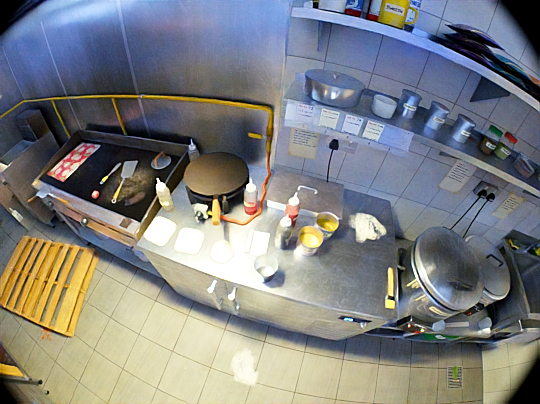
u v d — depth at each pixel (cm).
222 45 81.0
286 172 118.9
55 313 129.6
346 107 67.6
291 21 66.9
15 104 128.8
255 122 107.5
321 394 114.8
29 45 89.8
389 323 99.0
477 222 103.6
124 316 140.7
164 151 132.4
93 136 141.0
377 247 96.5
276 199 105.7
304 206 103.7
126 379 110.5
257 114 103.7
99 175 118.5
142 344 129.3
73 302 130.2
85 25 78.8
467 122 57.9
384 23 43.6
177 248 90.6
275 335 142.8
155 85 103.8
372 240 99.0
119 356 120.3
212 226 100.3
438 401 99.9
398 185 107.7
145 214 98.7
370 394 112.1
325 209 103.1
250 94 96.5
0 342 86.2
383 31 43.7
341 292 82.2
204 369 123.7
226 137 119.5
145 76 100.5
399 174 102.6
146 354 125.0
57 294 131.3
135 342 129.3
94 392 98.7
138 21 76.5
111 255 173.4
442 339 120.3
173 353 128.5
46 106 137.4
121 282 158.5
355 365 127.2
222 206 108.4
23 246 153.0
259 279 82.2
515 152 65.5
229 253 91.0
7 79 110.2
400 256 102.3
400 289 91.0
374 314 75.7
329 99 66.0
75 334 123.1
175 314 147.5
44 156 156.0
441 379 111.1
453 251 80.2
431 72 62.8
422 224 121.5
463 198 96.8
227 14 70.0
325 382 120.3
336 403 110.0
